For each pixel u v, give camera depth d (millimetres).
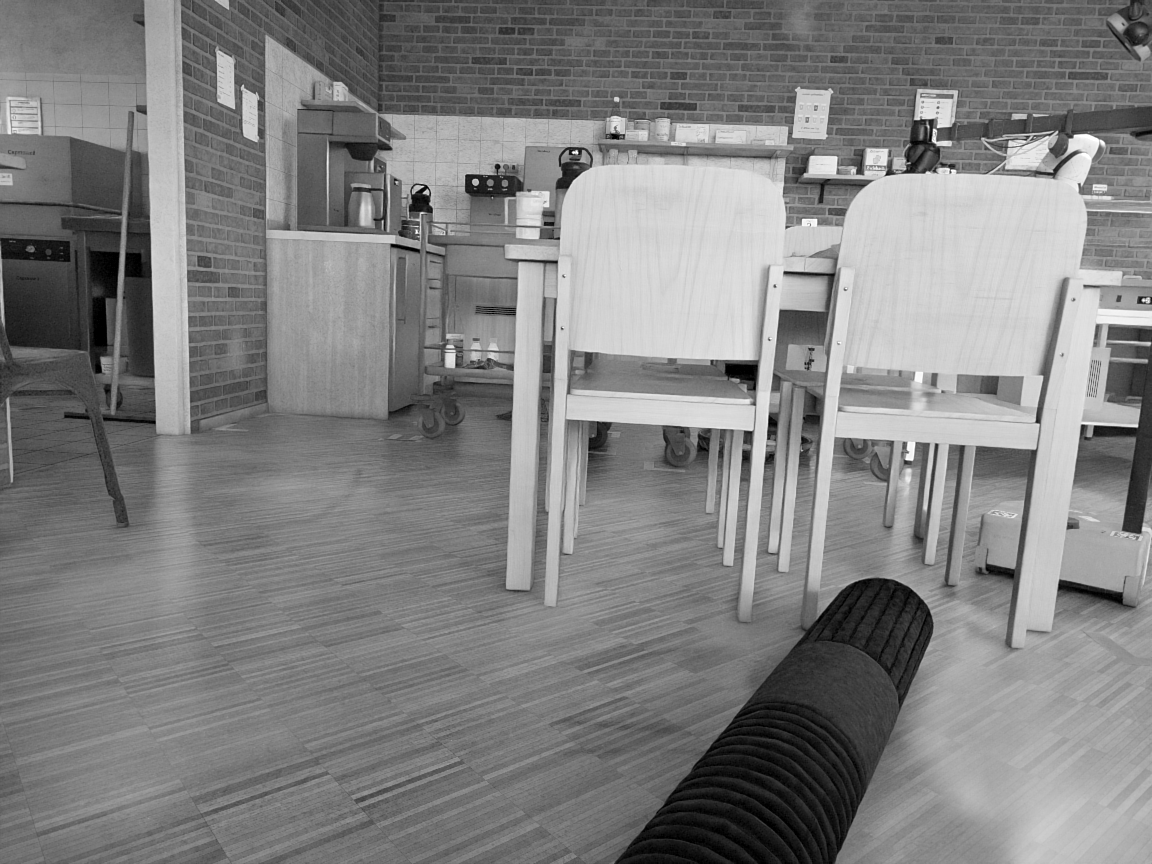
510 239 3504
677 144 5156
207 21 3445
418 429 3679
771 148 5110
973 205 1472
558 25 5403
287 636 1534
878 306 1557
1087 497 3118
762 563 2114
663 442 3889
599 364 2348
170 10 3220
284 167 4218
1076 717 1369
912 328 1551
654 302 1598
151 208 3331
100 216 3809
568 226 1601
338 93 4722
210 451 3174
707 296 1589
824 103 5322
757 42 5310
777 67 5318
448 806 1049
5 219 5187
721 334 1613
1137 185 5230
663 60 5378
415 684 1371
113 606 1634
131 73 5698
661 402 1656
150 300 4013
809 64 5302
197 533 2134
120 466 2848
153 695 1293
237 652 1458
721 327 1609
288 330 4139
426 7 5458
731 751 934
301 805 1037
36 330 5274
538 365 1742
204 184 3499
